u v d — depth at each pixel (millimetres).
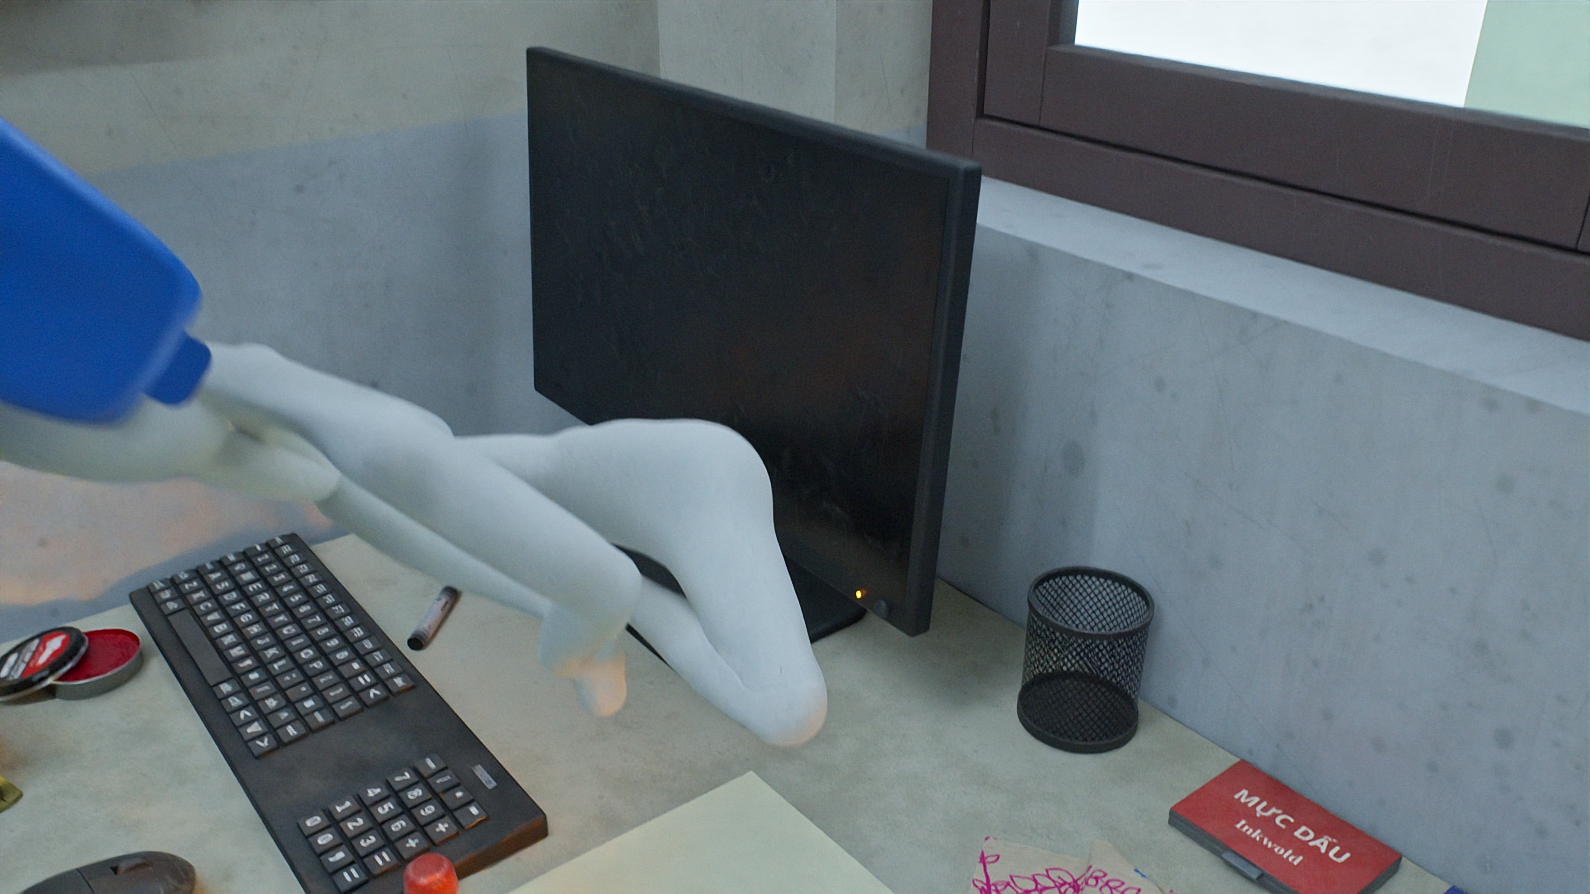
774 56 1058
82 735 881
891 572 819
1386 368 711
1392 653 756
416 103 1064
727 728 889
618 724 892
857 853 782
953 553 1050
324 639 950
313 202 1040
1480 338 726
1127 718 894
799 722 410
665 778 842
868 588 842
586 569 373
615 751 867
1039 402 927
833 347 818
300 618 975
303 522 1131
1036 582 876
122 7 909
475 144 1108
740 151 851
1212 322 793
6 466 966
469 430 1203
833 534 858
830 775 845
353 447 339
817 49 1014
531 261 1120
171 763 855
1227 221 880
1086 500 917
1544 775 703
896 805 820
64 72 901
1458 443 690
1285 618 809
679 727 889
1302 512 779
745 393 905
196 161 975
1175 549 865
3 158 220
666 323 967
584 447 465
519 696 920
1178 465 843
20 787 834
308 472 421
